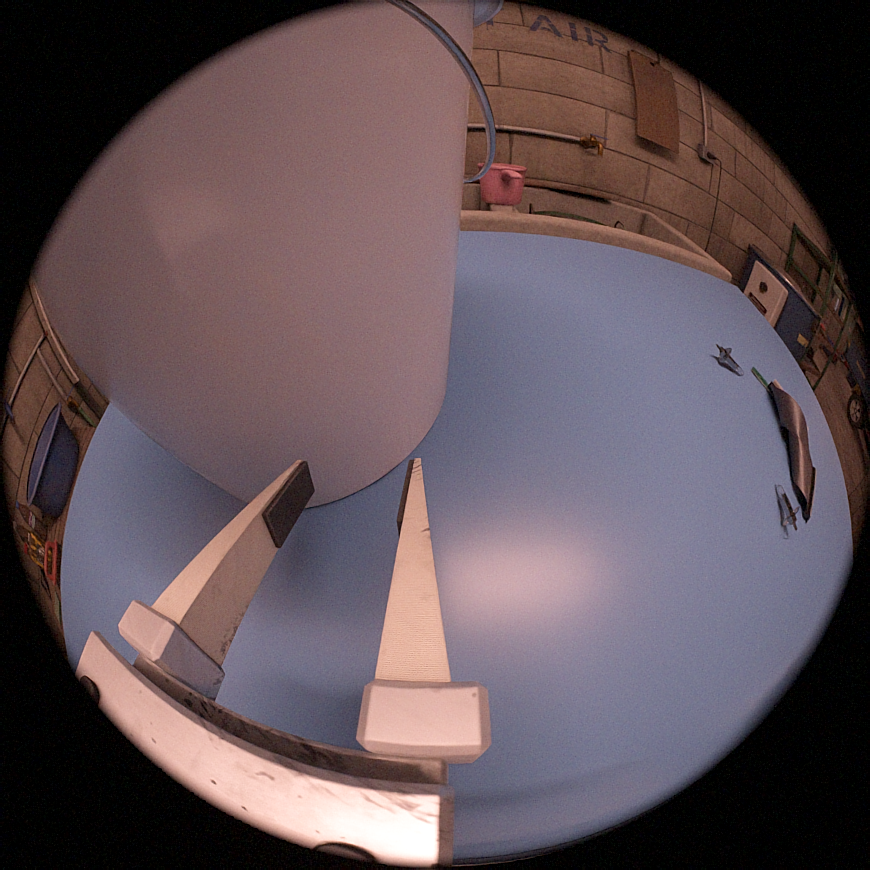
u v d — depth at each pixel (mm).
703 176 605
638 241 568
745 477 157
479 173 100
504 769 78
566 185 894
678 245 715
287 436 108
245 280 58
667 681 91
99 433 219
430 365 148
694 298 320
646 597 126
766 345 267
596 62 310
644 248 578
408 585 53
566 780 64
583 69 379
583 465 178
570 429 194
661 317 279
